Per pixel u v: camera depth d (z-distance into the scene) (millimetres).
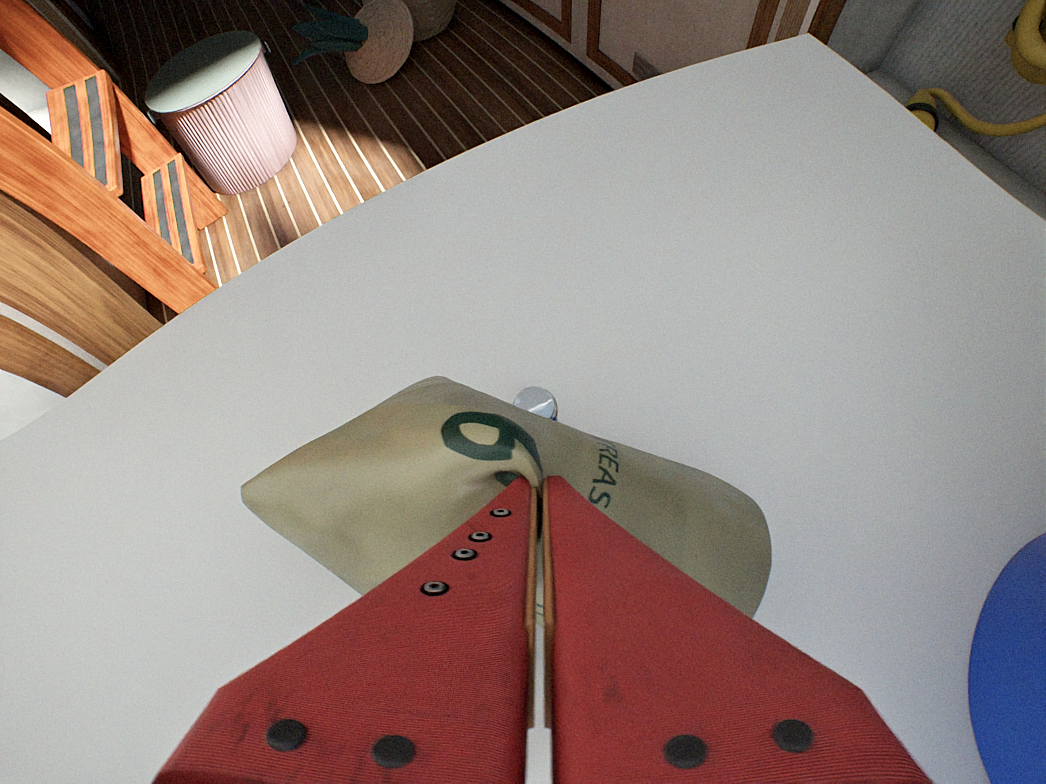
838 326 256
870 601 204
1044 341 247
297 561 224
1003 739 167
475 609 75
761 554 174
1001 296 260
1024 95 610
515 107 1319
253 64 1009
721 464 233
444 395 164
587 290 269
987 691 176
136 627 211
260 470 241
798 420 239
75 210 599
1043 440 225
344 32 1173
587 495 149
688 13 864
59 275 359
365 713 50
